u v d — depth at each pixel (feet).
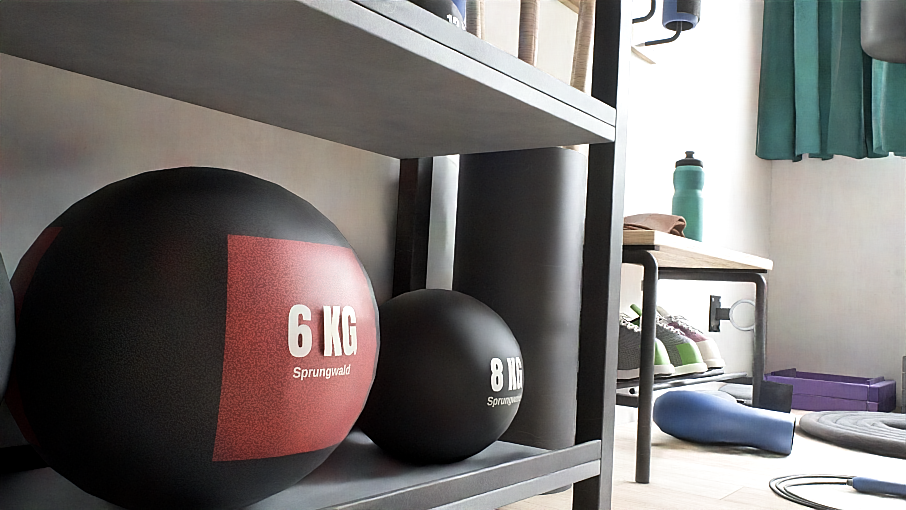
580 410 3.438
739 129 9.136
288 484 2.314
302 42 2.289
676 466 4.944
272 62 2.509
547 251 4.073
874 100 8.982
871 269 9.486
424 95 2.817
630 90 6.691
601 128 3.332
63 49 2.492
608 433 3.419
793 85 9.770
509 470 2.778
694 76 7.927
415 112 3.086
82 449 1.997
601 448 3.370
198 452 2.001
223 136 3.358
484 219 4.124
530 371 4.022
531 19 4.094
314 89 2.817
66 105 2.815
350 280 2.294
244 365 1.984
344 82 2.701
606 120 3.369
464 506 2.561
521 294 4.037
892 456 5.749
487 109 2.973
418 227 4.112
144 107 3.060
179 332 1.933
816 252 9.870
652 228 4.804
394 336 2.990
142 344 1.916
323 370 2.131
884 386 8.155
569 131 3.274
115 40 2.368
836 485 4.642
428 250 4.497
